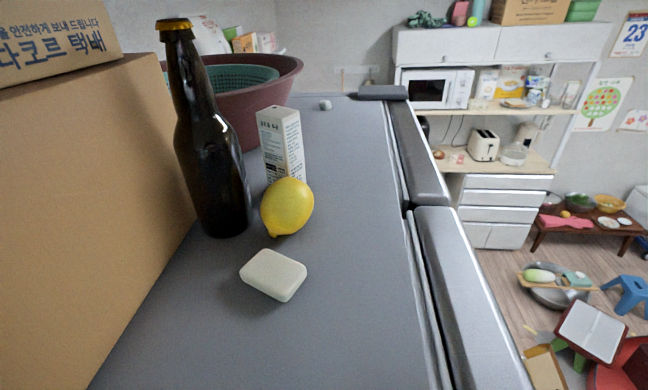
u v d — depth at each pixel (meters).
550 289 2.282
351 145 0.550
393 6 2.094
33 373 0.182
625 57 2.087
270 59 0.677
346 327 0.252
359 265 0.308
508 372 0.220
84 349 0.218
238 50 1.260
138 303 0.276
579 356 1.763
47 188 0.191
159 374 0.227
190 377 0.224
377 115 0.676
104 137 0.238
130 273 0.266
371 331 0.247
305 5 2.158
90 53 0.240
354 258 0.316
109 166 0.243
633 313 2.088
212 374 0.225
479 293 0.277
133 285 0.269
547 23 1.766
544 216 2.487
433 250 0.327
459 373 0.224
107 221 0.240
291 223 0.325
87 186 0.221
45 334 0.190
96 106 0.231
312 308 0.268
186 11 1.086
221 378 0.223
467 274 0.296
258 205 0.406
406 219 0.396
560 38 1.743
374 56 2.288
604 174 2.577
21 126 0.176
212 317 0.266
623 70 2.133
